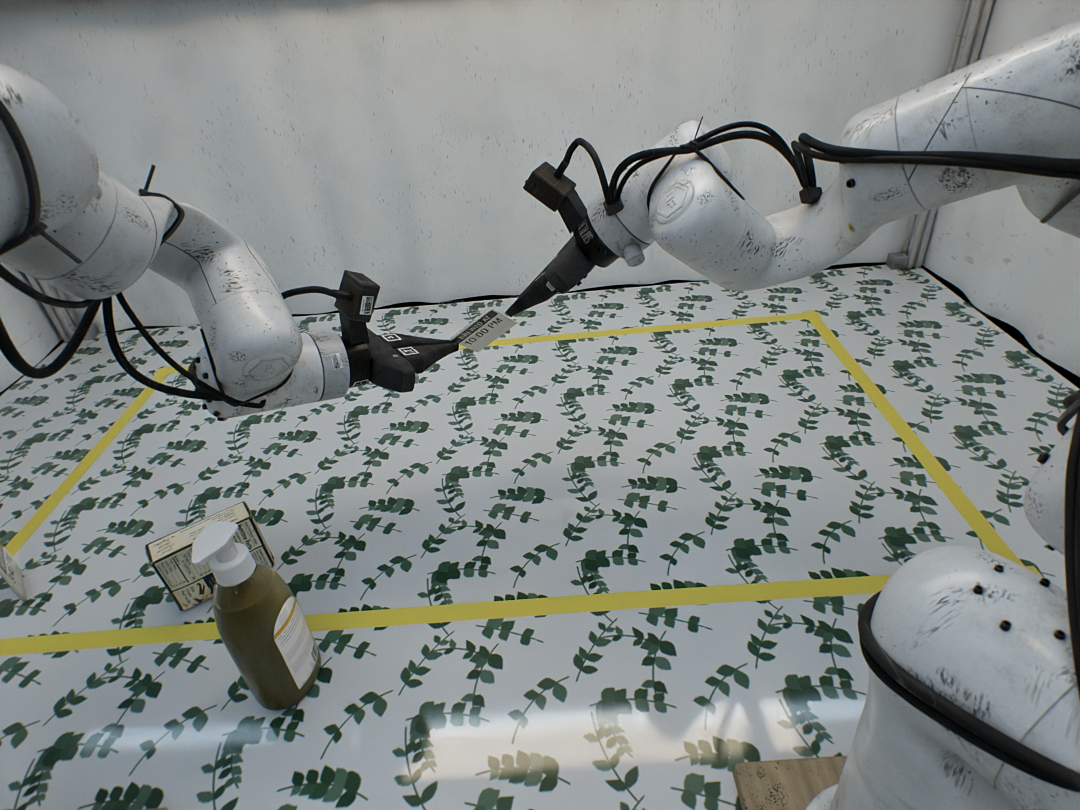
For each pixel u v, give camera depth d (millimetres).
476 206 1300
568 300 1358
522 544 808
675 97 1196
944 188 447
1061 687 282
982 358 1061
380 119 1202
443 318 1336
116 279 448
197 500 927
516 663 673
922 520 789
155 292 1367
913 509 805
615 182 610
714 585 734
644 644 680
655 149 577
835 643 664
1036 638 296
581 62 1156
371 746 615
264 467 977
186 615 760
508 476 915
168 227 540
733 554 768
